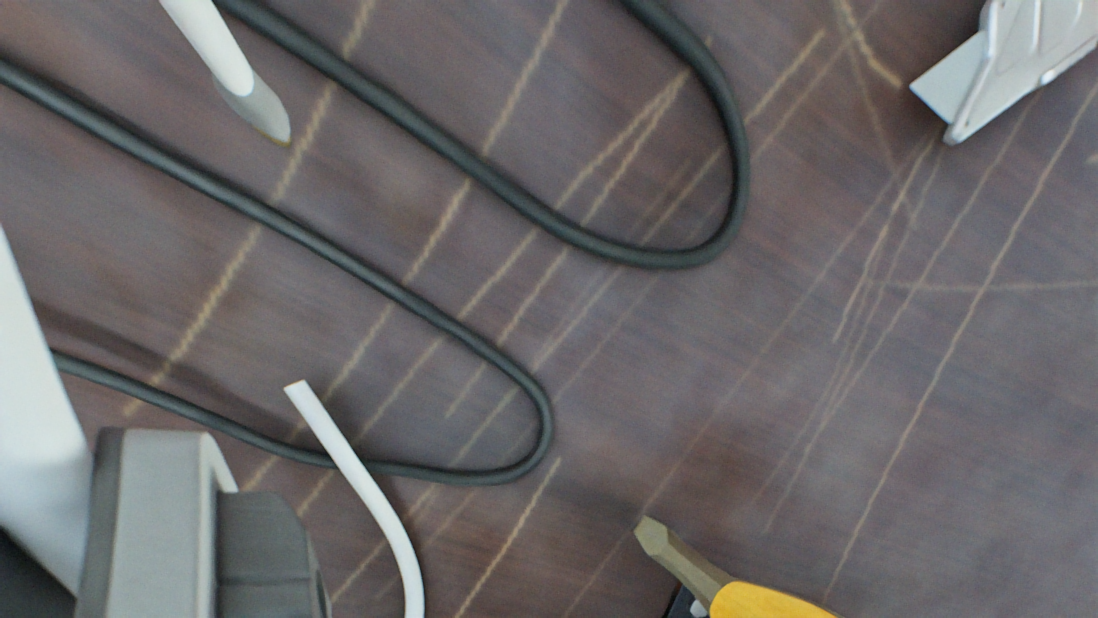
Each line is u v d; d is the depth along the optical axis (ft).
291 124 0.657
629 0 0.680
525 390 0.806
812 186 0.807
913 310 0.913
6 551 0.184
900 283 0.891
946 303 0.923
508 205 0.724
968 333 0.953
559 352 0.799
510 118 0.697
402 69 0.663
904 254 0.876
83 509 0.177
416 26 0.655
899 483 1.035
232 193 0.652
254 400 0.736
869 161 0.816
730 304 0.835
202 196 0.662
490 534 0.875
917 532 1.090
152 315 0.687
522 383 0.786
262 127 0.550
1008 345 0.980
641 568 0.968
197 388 0.720
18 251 0.652
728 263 0.814
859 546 1.069
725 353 0.860
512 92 0.690
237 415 0.738
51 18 0.607
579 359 0.809
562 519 0.895
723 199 0.783
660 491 0.920
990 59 0.773
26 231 0.648
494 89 0.685
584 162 0.729
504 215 0.726
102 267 0.666
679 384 0.859
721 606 0.615
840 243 0.845
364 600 0.867
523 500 0.867
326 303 0.716
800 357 0.893
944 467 1.045
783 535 1.016
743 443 0.925
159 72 0.628
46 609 0.196
